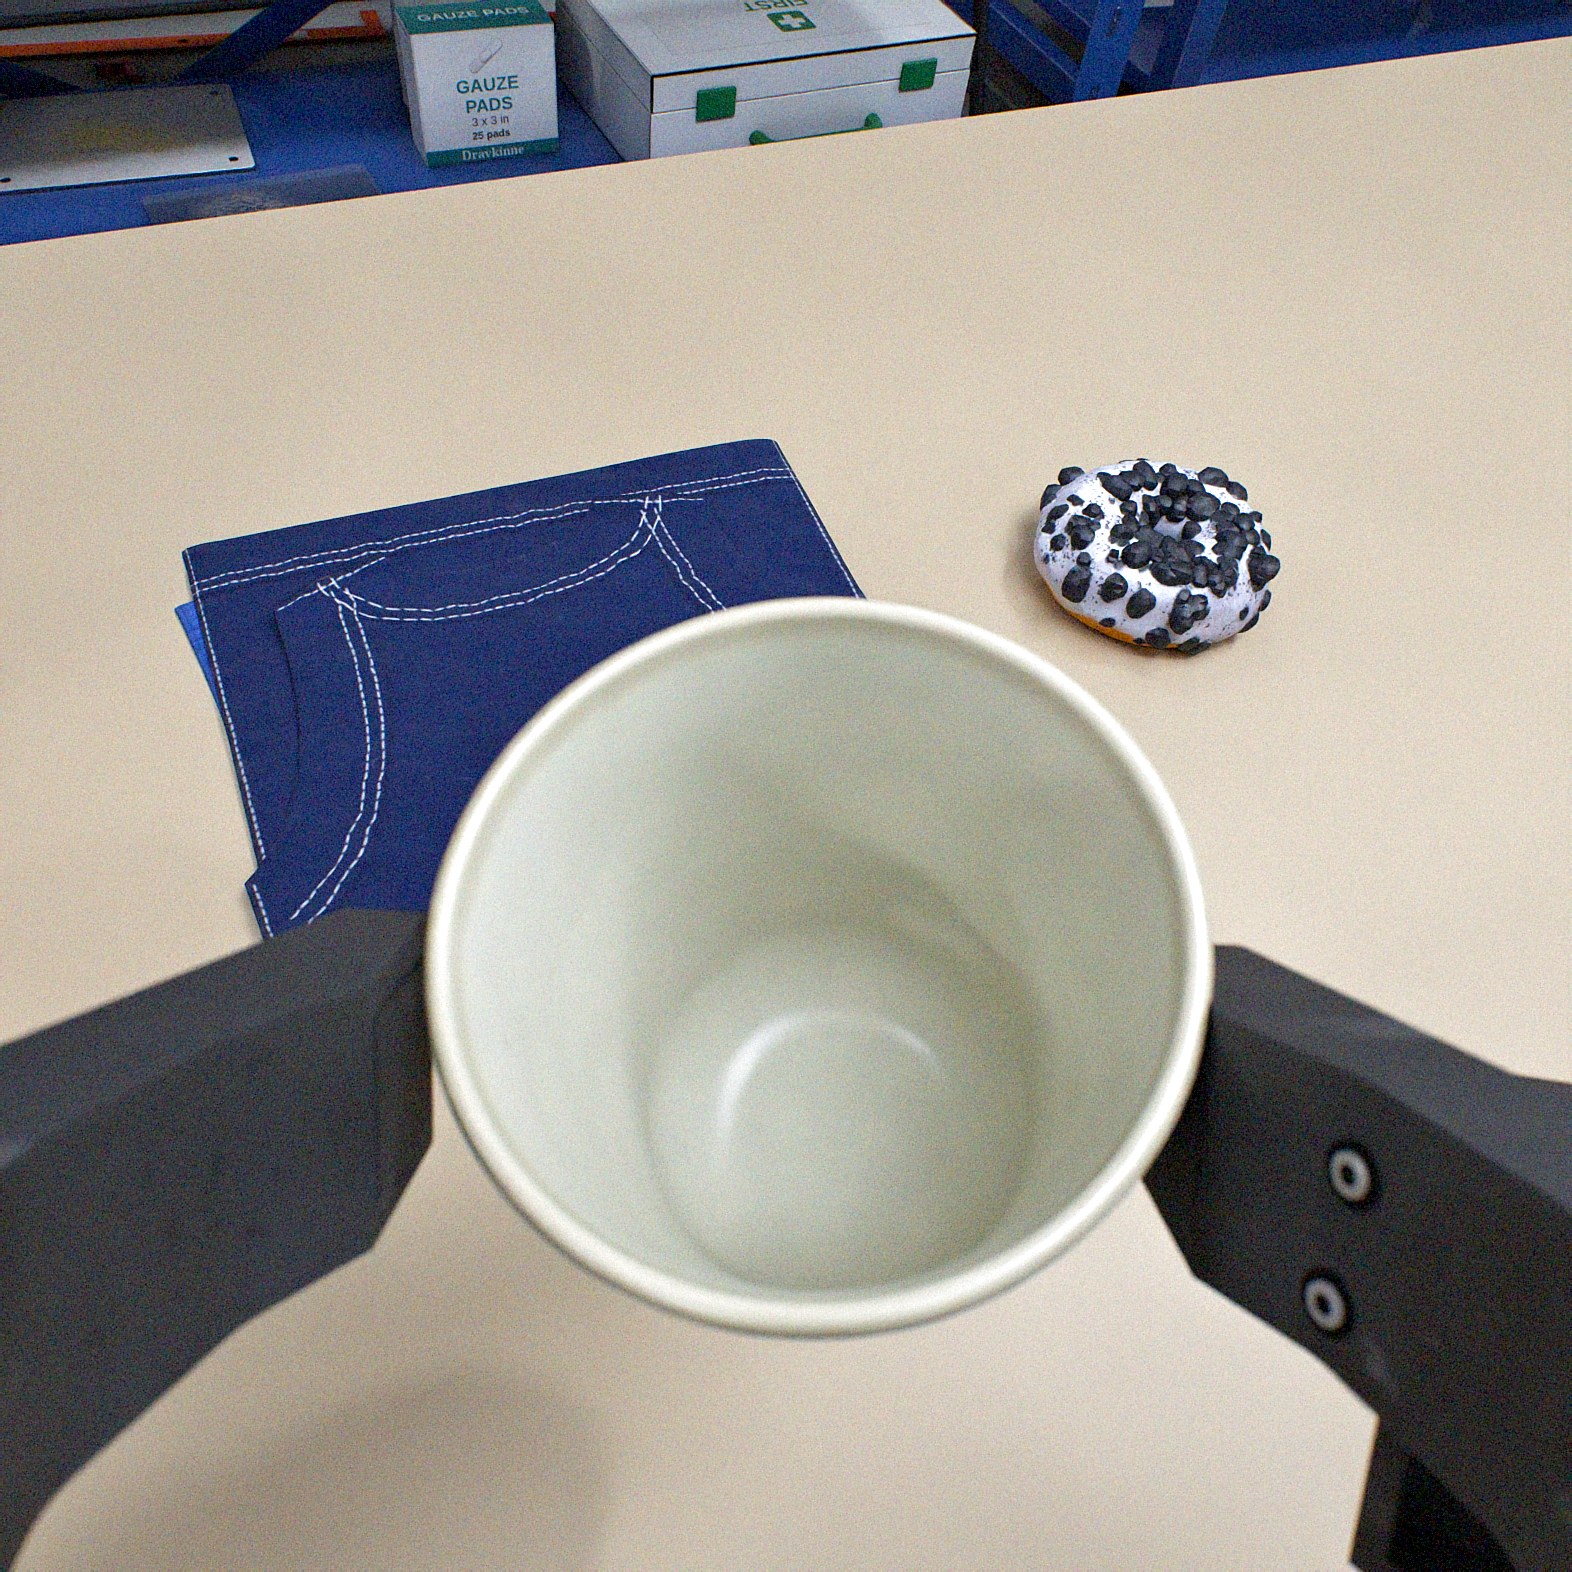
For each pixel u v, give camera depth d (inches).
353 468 17.30
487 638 15.34
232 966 4.34
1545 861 15.65
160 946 12.87
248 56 37.76
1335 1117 3.99
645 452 18.19
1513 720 17.03
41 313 18.45
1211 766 15.93
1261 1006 4.44
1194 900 4.64
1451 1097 3.78
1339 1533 10.95
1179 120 26.21
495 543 16.52
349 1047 4.23
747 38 35.68
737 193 22.57
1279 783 15.90
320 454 17.38
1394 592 18.29
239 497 16.72
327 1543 10.06
